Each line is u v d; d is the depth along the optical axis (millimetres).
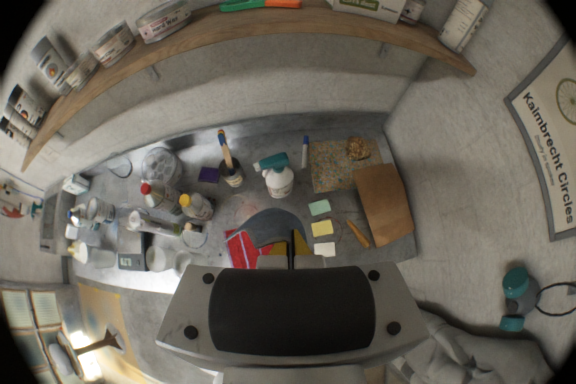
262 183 653
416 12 188
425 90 447
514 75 123
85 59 113
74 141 357
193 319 56
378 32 186
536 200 141
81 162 489
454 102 346
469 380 133
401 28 202
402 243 611
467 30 141
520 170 182
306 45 372
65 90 135
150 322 1139
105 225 558
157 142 590
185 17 162
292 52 390
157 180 475
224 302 51
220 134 480
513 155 197
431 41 205
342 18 184
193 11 205
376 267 84
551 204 95
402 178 694
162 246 564
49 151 278
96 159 534
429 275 537
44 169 323
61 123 139
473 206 346
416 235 628
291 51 387
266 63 414
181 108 493
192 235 586
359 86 533
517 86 125
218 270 82
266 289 56
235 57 374
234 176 561
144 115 454
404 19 216
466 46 218
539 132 107
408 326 53
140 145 590
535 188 143
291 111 633
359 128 747
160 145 612
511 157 204
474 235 341
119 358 867
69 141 337
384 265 84
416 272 621
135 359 932
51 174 396
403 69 444
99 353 780
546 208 109
